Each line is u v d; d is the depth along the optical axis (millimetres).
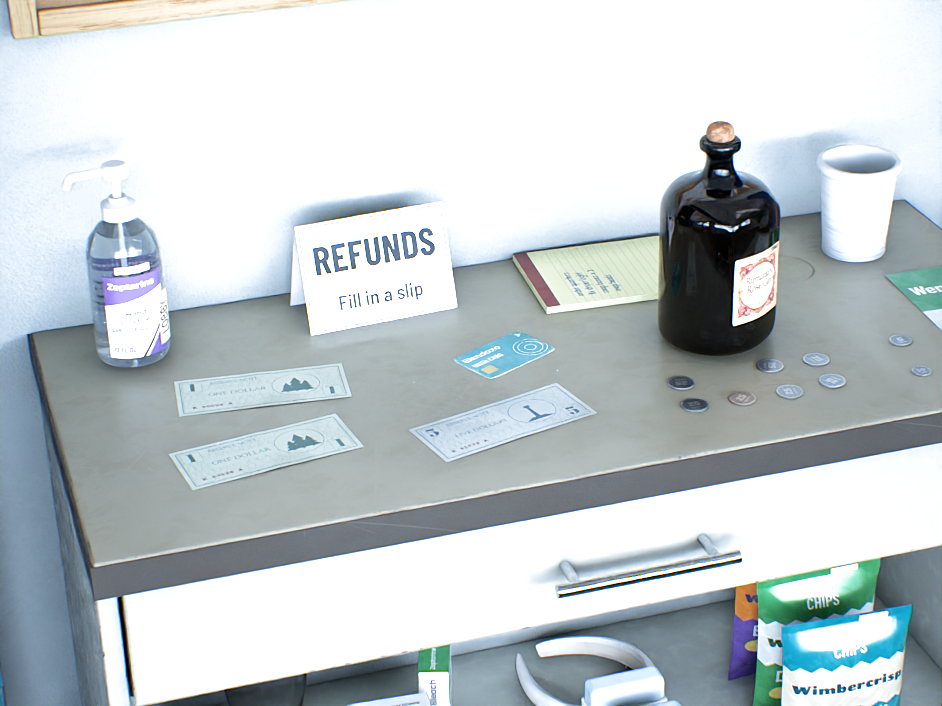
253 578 1743
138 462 1809
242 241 2058
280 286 2092
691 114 2147
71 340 2014
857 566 2184
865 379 1912
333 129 2034
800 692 2108
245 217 2048
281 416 1875
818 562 1921
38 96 1931
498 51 2050
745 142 2181
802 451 1831
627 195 2166
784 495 1874
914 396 1883
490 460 1799
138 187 2000
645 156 2152
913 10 2171
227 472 1790
